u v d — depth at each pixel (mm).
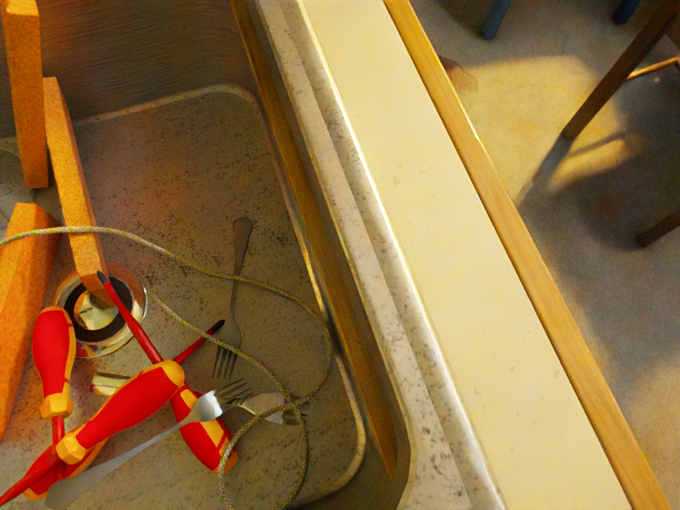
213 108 546
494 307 285
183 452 414
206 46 507
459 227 304
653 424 1118
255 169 517
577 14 1582
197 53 511
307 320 456
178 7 461
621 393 1144
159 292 467
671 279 1247
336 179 315
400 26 365
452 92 342
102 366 441
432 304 286
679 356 1175
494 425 261
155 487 405
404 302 282
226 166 518
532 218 1312
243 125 538
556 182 1353
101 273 420
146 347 409
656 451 1097
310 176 346
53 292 467
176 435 419
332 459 412
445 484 249
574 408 264
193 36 493
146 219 496
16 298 426
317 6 373
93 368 441
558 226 1303
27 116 422
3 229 492
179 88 543
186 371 439
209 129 536
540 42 1539
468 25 1567
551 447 257
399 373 269
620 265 1262
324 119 332
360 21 368
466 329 280
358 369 310
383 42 360
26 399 431
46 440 418
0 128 515
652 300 1227
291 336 451
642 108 1444
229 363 442
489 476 249
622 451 256
